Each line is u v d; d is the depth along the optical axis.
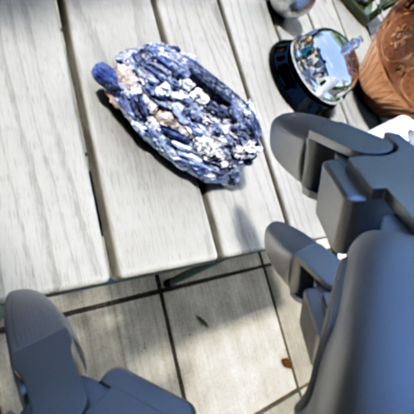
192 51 0.256
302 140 0.128
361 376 0.052
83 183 0.178
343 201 0.095
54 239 0.162
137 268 0.180
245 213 0.235
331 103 0.306
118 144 0.197
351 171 0.103
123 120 0.203
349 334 0.057
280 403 1.093
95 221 0.175
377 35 0.343
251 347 1.097
